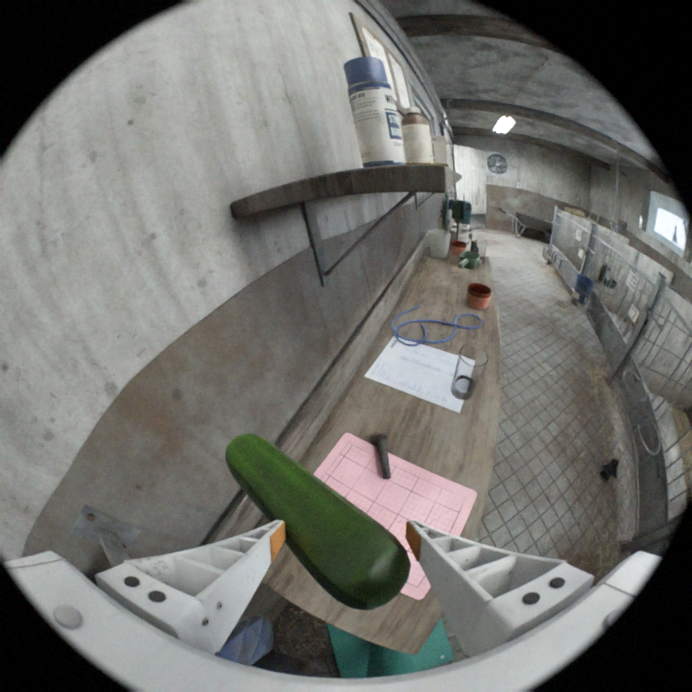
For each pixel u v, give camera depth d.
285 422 0.418
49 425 0.092
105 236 0.115
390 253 0.714
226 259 0.239
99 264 0.119
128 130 0.080
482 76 0.622
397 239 0.753
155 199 0.142
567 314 1.740
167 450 0.215
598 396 1.010
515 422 1.168
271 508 0.110
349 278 0.506
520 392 1.306
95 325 0.130
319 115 0.266
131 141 0.090
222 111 0.145
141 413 0.183
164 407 0.208
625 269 1.040
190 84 0.092
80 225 0.090
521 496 0.841
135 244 0.143
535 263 2.738
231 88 0.131
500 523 0.787
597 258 1.300
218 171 0.185
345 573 0.068
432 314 0.726
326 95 0.254
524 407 1.217
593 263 1.277
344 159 0.371
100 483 0.136
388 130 0.209
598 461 0.719
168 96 0.086
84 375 0.126
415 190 0.130
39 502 0.064
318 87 0.230
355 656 0.439
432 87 0.802
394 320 0.729
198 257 0.207
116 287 0.140
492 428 0.407
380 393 0.541
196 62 0.073
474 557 0.050
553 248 2.270
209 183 0.183
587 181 1.862
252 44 0.095
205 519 0.274
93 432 0.134
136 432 0.179
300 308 0.382
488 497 0.913
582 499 0.633
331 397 0.512
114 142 0.076
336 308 0.486
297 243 0.336
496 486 0.940
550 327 1.668
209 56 0.076
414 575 0.248
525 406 1.219
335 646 0.496
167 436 0.214
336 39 0.173
